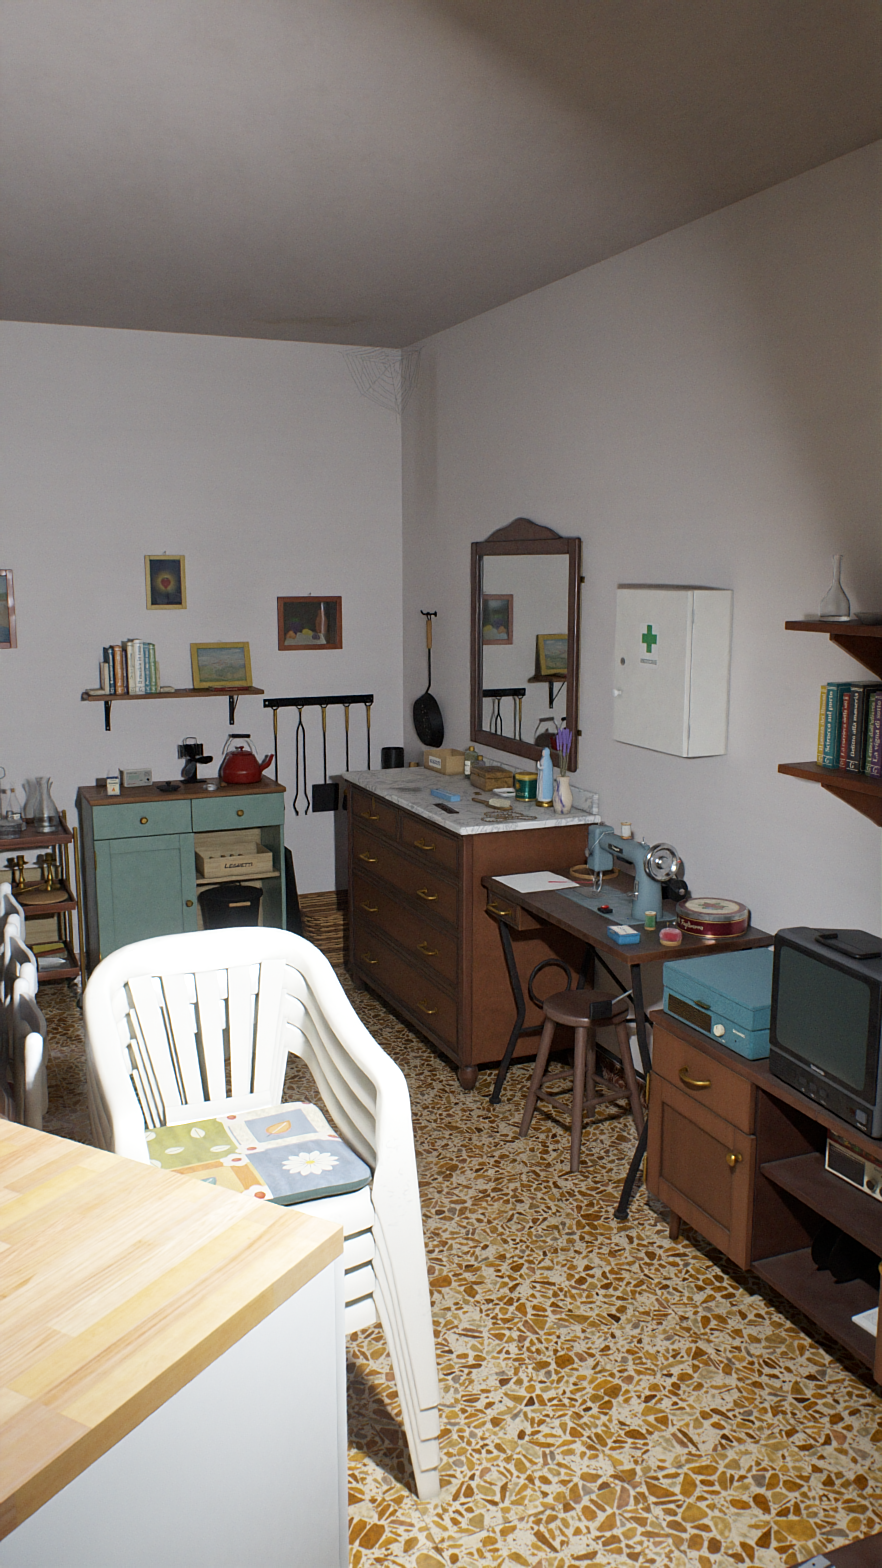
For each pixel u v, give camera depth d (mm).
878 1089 2435
